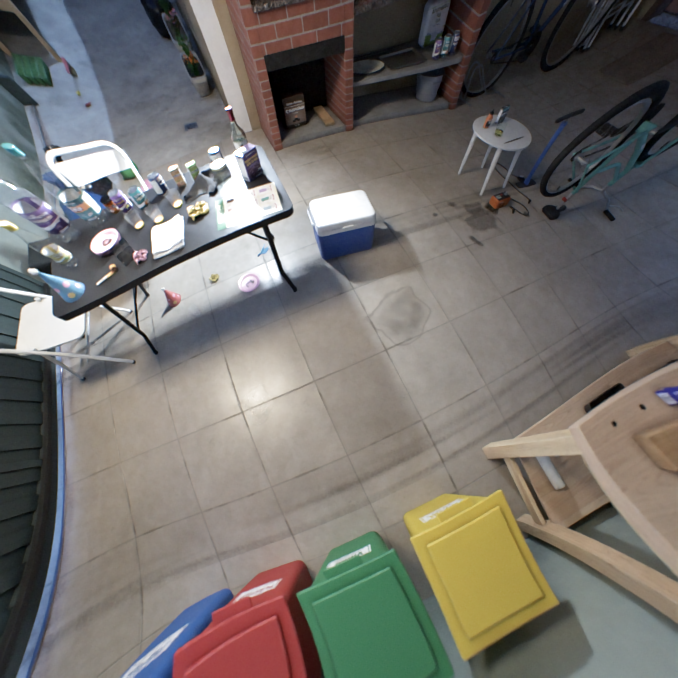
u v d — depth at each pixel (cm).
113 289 115.6
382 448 161.5
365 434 164.4
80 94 302.3
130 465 157.8
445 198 225.1
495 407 167.1
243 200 129.9
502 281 196.9
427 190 228.3
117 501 150.3
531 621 95.7
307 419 167.9
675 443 70.4
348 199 180.3
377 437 163.7
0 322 159.7
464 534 91.3
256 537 144.8
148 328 190.1
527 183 231.5
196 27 221.5
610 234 214.0
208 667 79.7
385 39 239.7
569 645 86.8
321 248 193.2
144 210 132.3
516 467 133.5
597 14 295.9
